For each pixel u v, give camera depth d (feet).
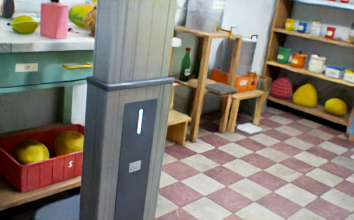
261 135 10.577
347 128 11.404
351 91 12.099
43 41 4.674
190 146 9.247
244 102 12.200
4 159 5.584
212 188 7.474
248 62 10.467
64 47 4.860
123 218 4.167
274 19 12.557
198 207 6.779
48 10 4.877
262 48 12.867
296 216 6.908
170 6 3.758
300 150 9.907
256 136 10.455
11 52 4.501
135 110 3.788
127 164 3.947
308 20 12.744
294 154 9.608
